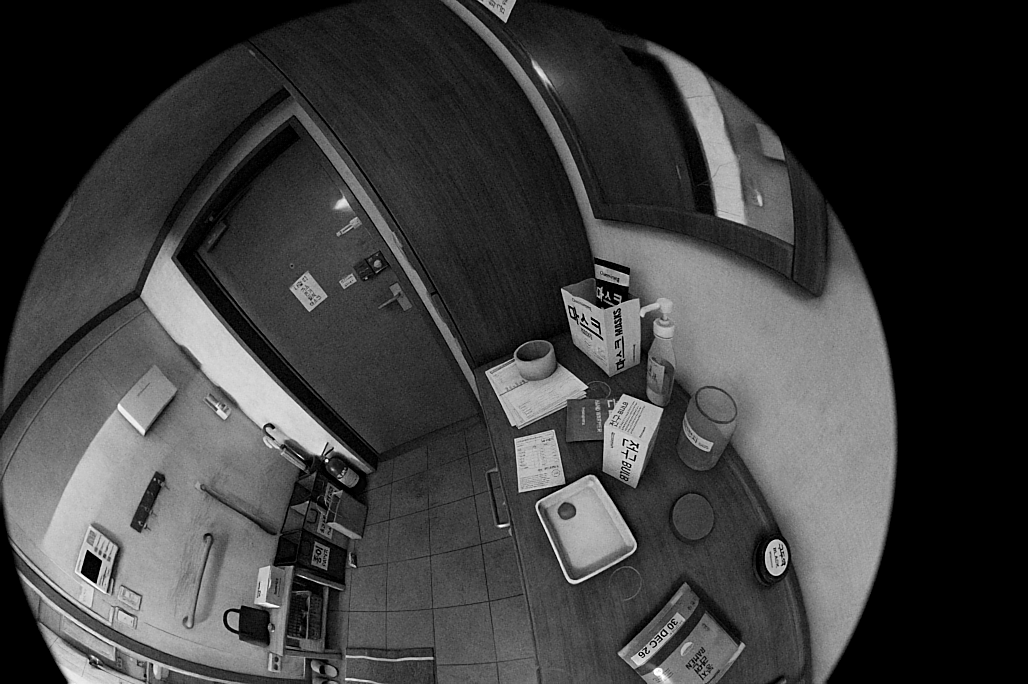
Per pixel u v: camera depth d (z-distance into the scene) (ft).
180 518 2.631
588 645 0.680
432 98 0.568
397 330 4.387
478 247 1.436
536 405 1.568
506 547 3.808
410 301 4.004
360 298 3.857
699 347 0.835
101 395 1.402
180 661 1.332
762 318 0.358
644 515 0.883
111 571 0.991
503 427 1.601
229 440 4.164
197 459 3.317
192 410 3.405
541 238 1.370
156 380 2.488
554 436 1.374
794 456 0.336
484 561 3.821
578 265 1.500
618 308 1.098
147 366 2.410
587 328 1.406
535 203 1.176
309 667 3.462
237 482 4.078
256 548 3.930
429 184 1.085
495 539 3.982
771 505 0.483
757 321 0.391
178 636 1.591
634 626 0.634
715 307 0.601
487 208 1.224
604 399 1.311
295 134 1.368
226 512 3.603
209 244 2.268
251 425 4.841
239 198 1.913
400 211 1.213
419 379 5.216
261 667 2.601
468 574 3.792
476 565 3.835
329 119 0.586
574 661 0.662
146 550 1.787
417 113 0.662
